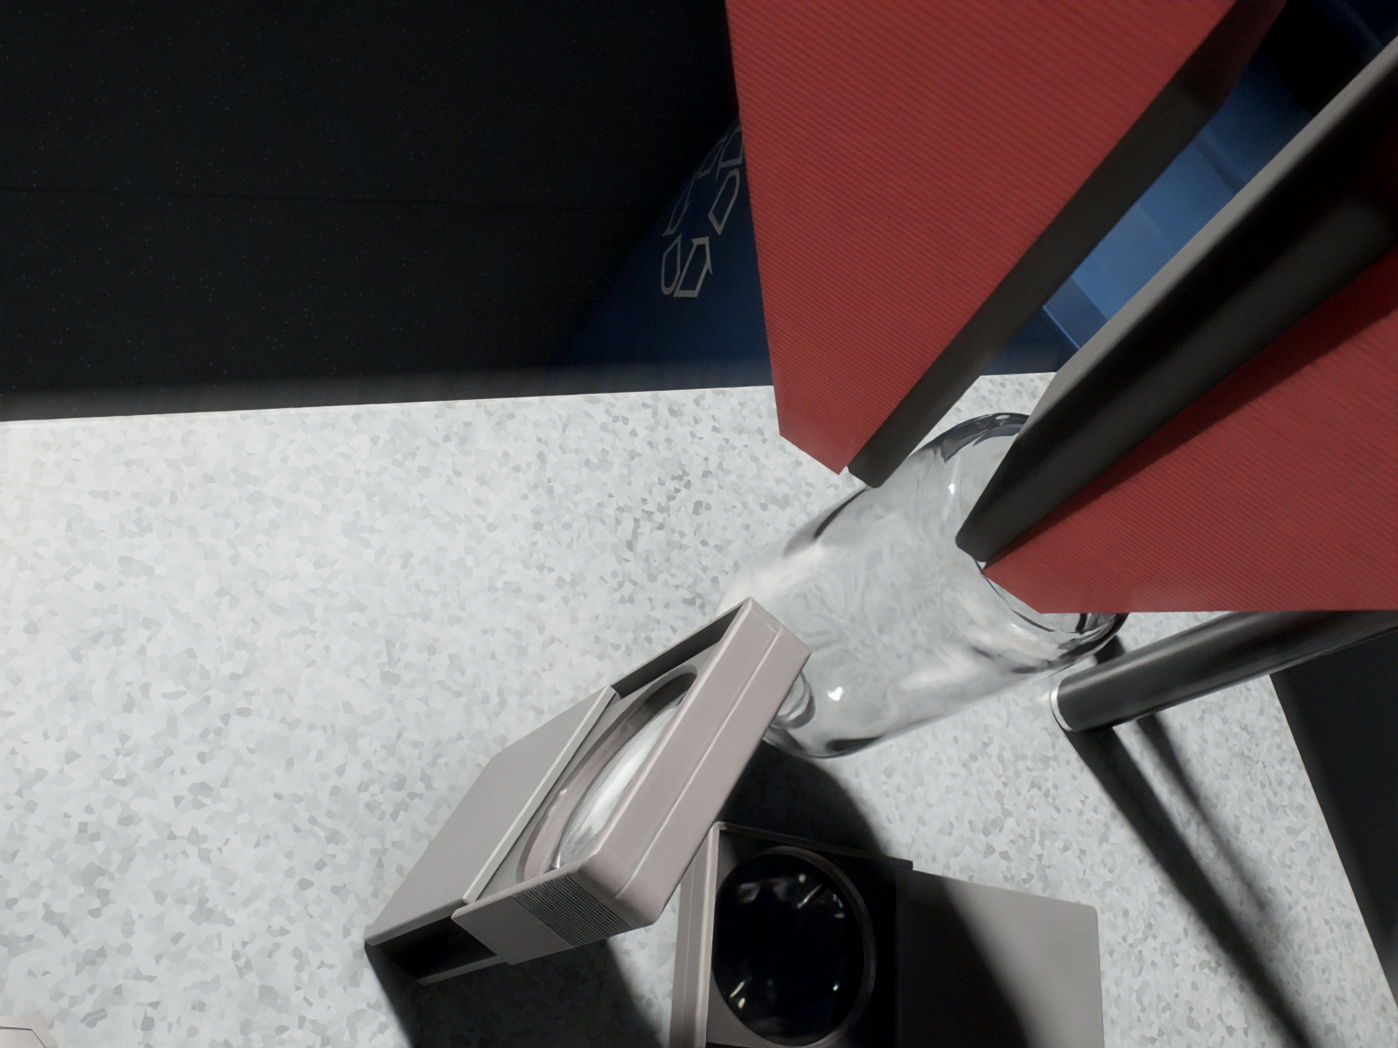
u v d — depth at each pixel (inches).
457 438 11.00
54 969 8.37
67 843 8.65
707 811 6.71
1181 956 12.61
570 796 7.99
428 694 10.12
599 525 11.33
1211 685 11.57
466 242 56.41
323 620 9.94
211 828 9.08
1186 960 12.62
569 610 10.92
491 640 10.51
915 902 10.84
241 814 9.20
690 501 11.85
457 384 53.79
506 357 55.31
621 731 8.07
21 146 48.88
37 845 8.56
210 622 9.56
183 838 8.98
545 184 59.45
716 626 7.62
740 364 39.31
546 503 11.17
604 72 63.45
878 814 11.60
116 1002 8.46
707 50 67.21
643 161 62.61
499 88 60.17
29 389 45.95
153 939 8.68
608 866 6.37
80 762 8.85
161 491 9.73
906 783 11.85
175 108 52.32
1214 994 12.63
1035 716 12.82
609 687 8.58
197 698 9.33
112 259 48.97
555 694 10.60
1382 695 53.09
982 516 2.58
